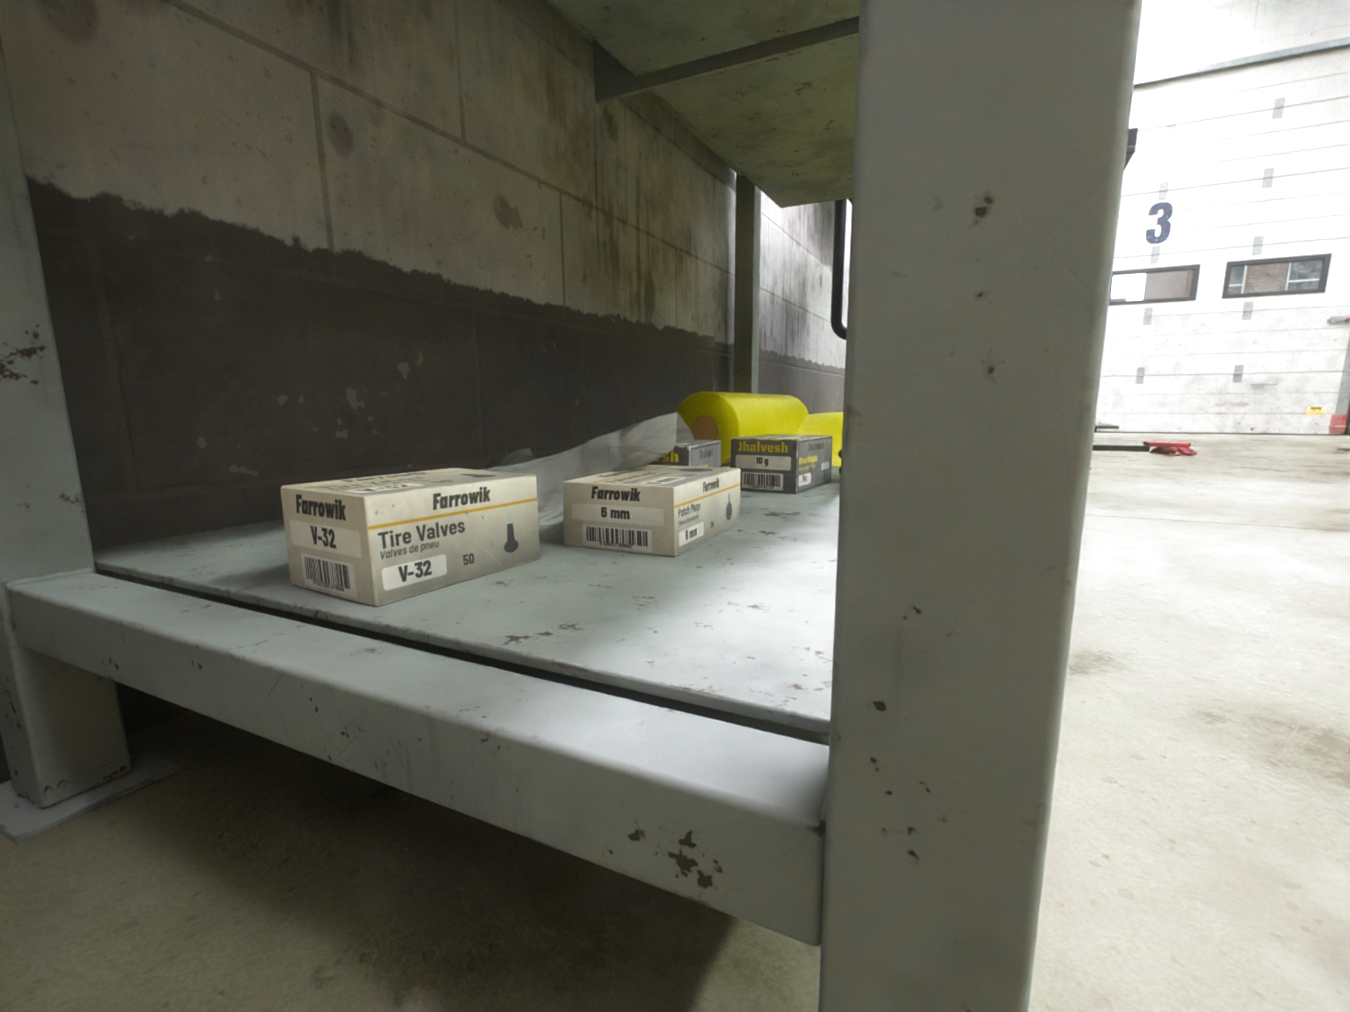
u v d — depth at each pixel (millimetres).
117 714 452
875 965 163
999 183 123
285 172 604
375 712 247
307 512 351
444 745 231
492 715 228
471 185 812
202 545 483
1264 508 1622
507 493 402
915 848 153
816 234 2278
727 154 1138
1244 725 533
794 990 294
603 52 900
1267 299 5152
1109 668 649
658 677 245
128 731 525
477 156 818
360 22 661
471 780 228
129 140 496
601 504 455
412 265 741
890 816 154
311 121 623
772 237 1858
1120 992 292
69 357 474
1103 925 330
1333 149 4844
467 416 837
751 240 1510
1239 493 1892
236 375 579
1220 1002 287
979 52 121
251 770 474
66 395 474
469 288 823
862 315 138
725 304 1583
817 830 169
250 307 585
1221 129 5108
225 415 573
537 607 330
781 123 1013
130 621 331
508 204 875
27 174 446
